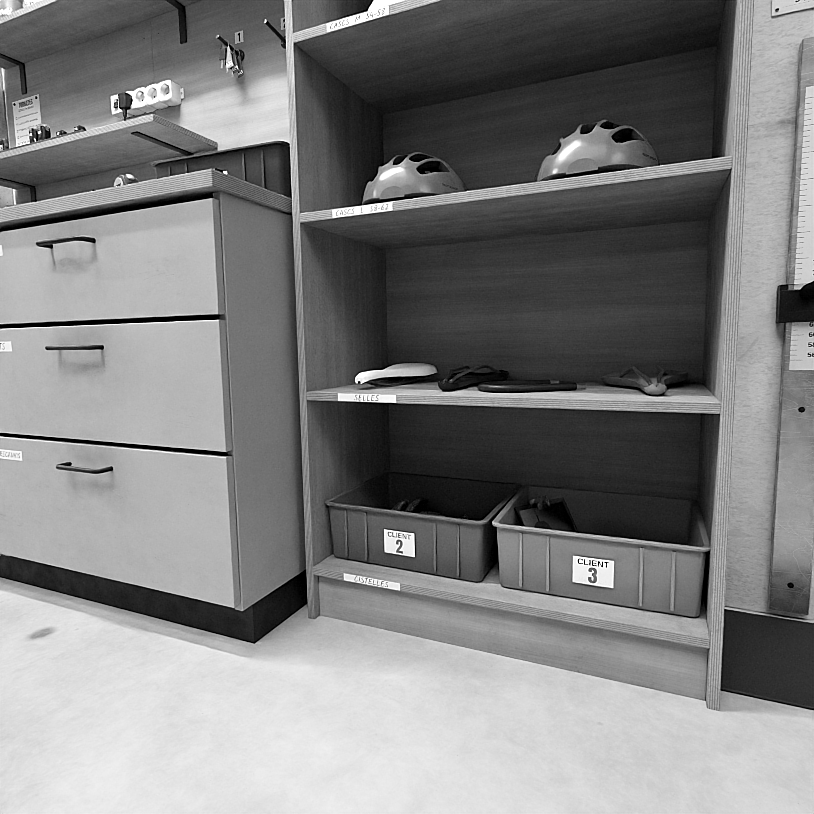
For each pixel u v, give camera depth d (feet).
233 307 3.340
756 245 3.731
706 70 3.708
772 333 3.748
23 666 3.451
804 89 3.478
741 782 2.458
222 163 4.082
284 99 5.052
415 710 2.975
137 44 5.697
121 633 3.827
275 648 3.605
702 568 3.058
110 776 2.556
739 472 3.918
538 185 3.015
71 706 3.059
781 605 3.837
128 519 3.749
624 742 2.713
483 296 4.501
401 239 4.327
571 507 4.245
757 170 3.684
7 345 4.087
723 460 2.791
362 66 3.856
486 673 3.294
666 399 2.940
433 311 4.693
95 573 3.955
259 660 3.471
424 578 3.703
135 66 5.739
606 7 3.218
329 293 4.017
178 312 3.362
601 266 4.109
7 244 3.963
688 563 3.073
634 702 3.009
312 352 3.841
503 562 3.509
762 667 3.273
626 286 4.054
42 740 2.798
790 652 3.422
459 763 2.597
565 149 3.106
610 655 3.195
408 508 4.433
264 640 3.704
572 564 3.334
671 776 2.499
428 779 2.506
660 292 3.966
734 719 2.862
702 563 3.051
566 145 3.113
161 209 3.329
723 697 3.038
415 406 4.858
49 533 4.126
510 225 3.868
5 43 5.993
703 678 3.001
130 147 5.349
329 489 4.097
